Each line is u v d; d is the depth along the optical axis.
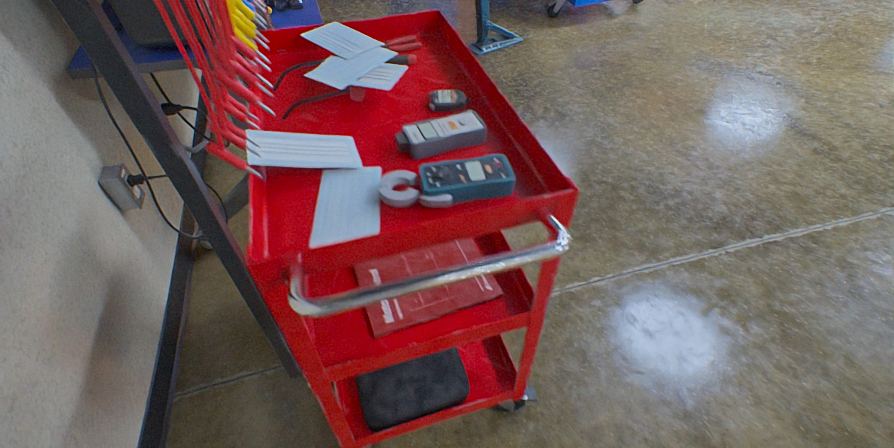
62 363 0.944
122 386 1.117
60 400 0.920
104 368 1.065
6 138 0.945
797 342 1.395
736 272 1.577
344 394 1.157
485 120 0.855
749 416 1.246
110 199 1.246
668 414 1.247
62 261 1.007
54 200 1.030
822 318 1.451
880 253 1.626
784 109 2.255
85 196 1.142
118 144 1.364
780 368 1.338
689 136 2.134
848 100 2.283
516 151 0.783
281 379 1.336
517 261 0.551
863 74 2.440
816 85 2.391
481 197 0.696
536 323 0.881
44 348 0.907
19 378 0.840
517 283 0.959
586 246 1.671
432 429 1.225
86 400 0.989
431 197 0.666
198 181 0.454
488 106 0.888
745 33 2.837
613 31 2.953
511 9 3.268
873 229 1.703
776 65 2.552
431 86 0.950
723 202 1.819
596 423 1.230
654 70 2.580
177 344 1.417
